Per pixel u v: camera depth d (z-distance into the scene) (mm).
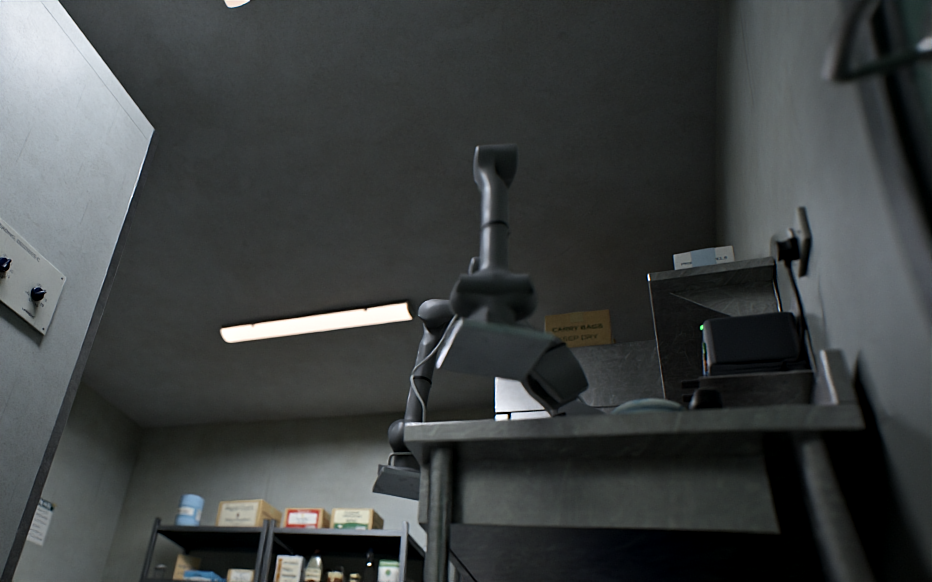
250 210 3689
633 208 3235
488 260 1236
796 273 1487
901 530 1083
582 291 3766
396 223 3578
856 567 1022
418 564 4638
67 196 2406
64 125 2430
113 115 2661
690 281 1809
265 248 3926
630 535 1241
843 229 1118
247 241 3904
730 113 2318
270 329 4499
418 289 3992
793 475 1222
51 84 2398
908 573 1107
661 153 2966
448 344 1163
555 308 3922
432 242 3649
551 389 1365
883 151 869
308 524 4682
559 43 2643
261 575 4596
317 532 4564
